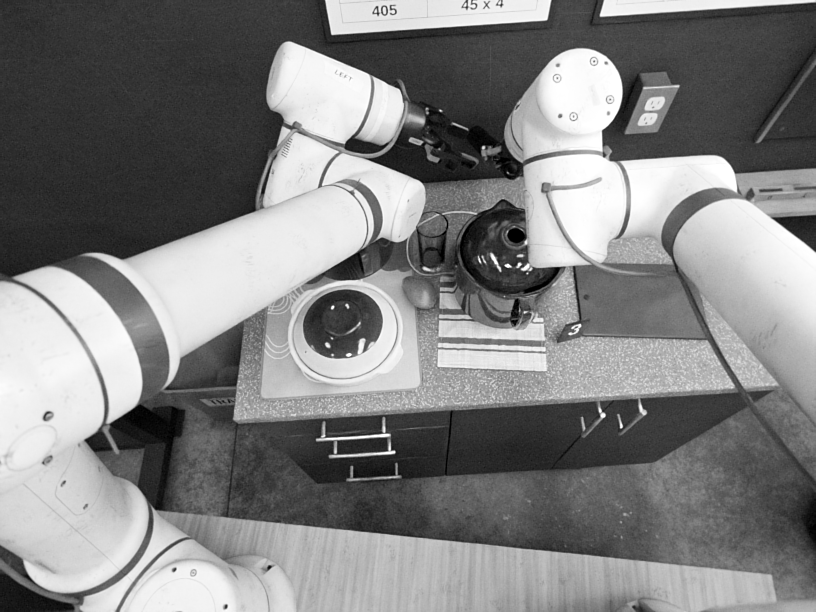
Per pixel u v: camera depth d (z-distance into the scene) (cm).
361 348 95.3
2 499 51.5
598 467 179.8
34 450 32.9
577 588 96.8
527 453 148.4
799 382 41.4
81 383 35.0
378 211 71.2
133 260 44.0
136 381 39.1
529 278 94.5
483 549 100.6
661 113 105.0
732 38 97.2
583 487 176.8
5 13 86.1
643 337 104.2
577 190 63.9
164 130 108.8
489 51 96.9
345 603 97.0
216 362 198.0
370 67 98.4
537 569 98.6
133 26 89.2
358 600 97.2
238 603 74.4
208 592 73.5
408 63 98.1
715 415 124.2
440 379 102.0
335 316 96.9
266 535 103.2
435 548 101.0
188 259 46.1
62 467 56.4
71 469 58.1
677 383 99.9
